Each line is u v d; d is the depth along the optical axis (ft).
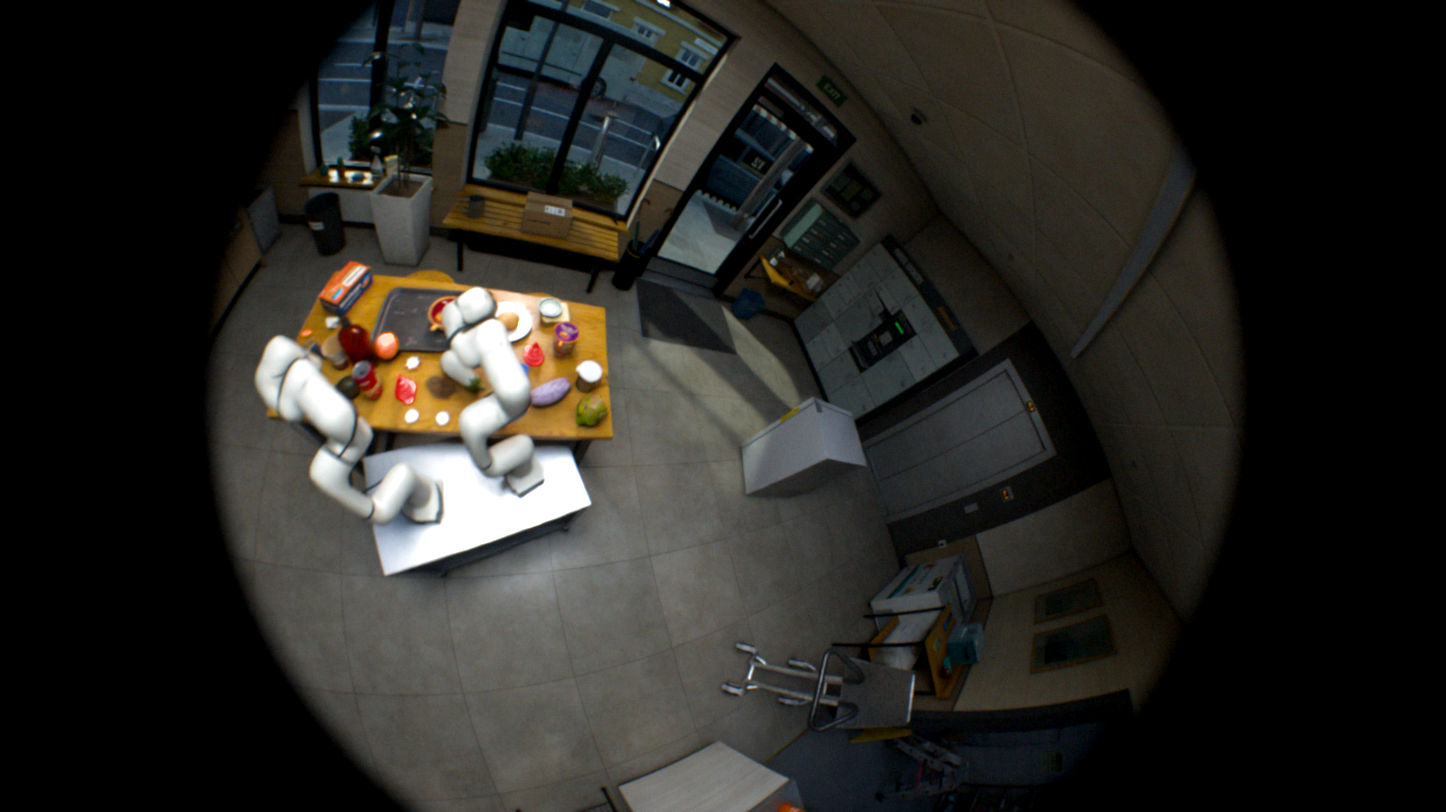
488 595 3.511
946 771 3.371
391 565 1.618
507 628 3.404
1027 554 6.384
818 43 3.999
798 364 12.762
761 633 5.865
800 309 13.598
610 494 5.786
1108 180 1.081
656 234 7.972
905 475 10.936
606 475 5.941
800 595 7.005
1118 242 1.429
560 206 6.032
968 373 8.907
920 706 4.011
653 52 4.200
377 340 1.753
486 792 1.427
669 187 7.151
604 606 4.553
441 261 5.517
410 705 1.683
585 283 8.152
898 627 6.472
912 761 5.133
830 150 7.280
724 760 3.091
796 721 4.851
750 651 5.336
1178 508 1.384
